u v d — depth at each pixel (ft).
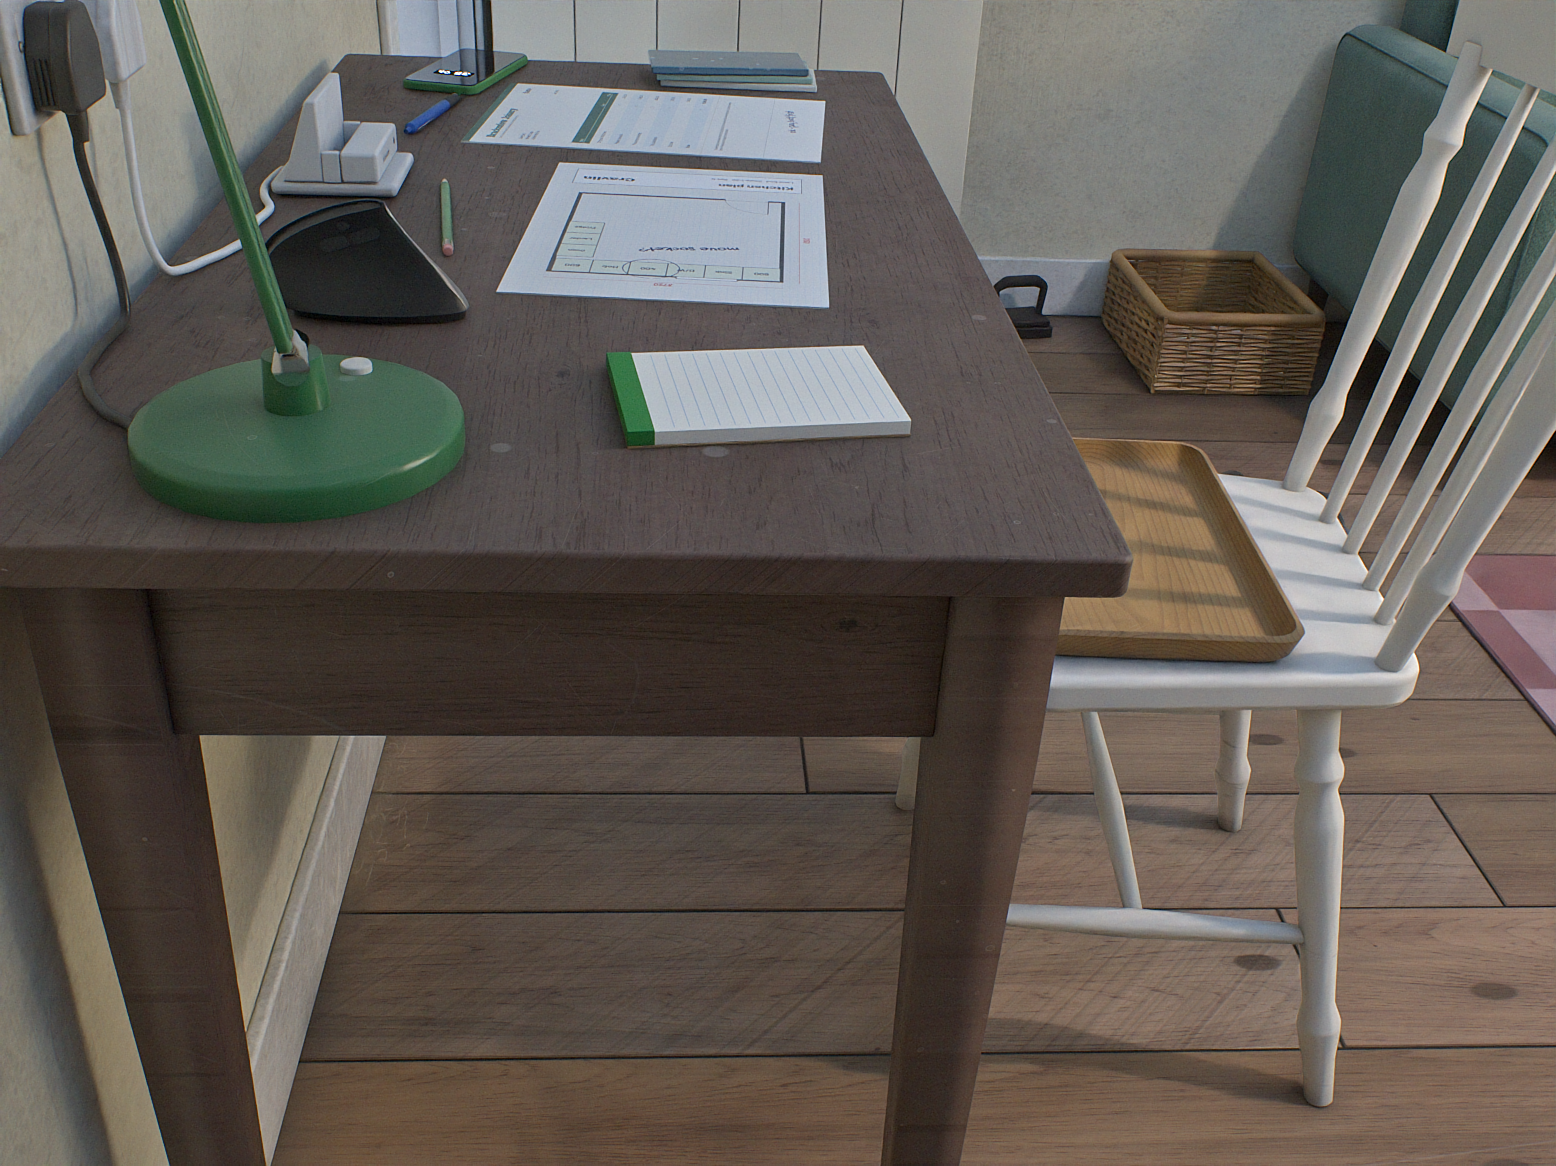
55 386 2.812
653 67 4.713
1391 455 4.331
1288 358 9.117
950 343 3.028
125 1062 3.215
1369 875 5.503
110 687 2.410
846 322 3.101
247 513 2.271
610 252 3.393
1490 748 6.211
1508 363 7.592
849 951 5.053
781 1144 4.376
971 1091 3.027
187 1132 2.961
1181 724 6.256
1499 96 7.695
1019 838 2.682
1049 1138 4.438
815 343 2.995
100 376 2.706
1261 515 4.671
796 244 3.500
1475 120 7.718
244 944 4.125
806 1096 4.529
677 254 3.402
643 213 3.647
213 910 2.784
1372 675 3.935
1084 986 4.966
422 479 2.383
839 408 2.660
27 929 2.711
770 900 5.246
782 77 4.776
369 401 2.490
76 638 2.360
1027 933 5.165
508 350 2.893
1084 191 9.899
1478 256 7.640
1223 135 9.763
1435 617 3.842
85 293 2.952
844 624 2.491
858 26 8.773
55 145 2.801
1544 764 6.133
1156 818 5.726
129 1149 3.245
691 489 2.436
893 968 4.996
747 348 2.957
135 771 2.497
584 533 2.297
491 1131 4.369
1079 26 9.365
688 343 2.965
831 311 3.151
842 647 2.513
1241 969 5.066
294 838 4.675
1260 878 5.462
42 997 2.780
